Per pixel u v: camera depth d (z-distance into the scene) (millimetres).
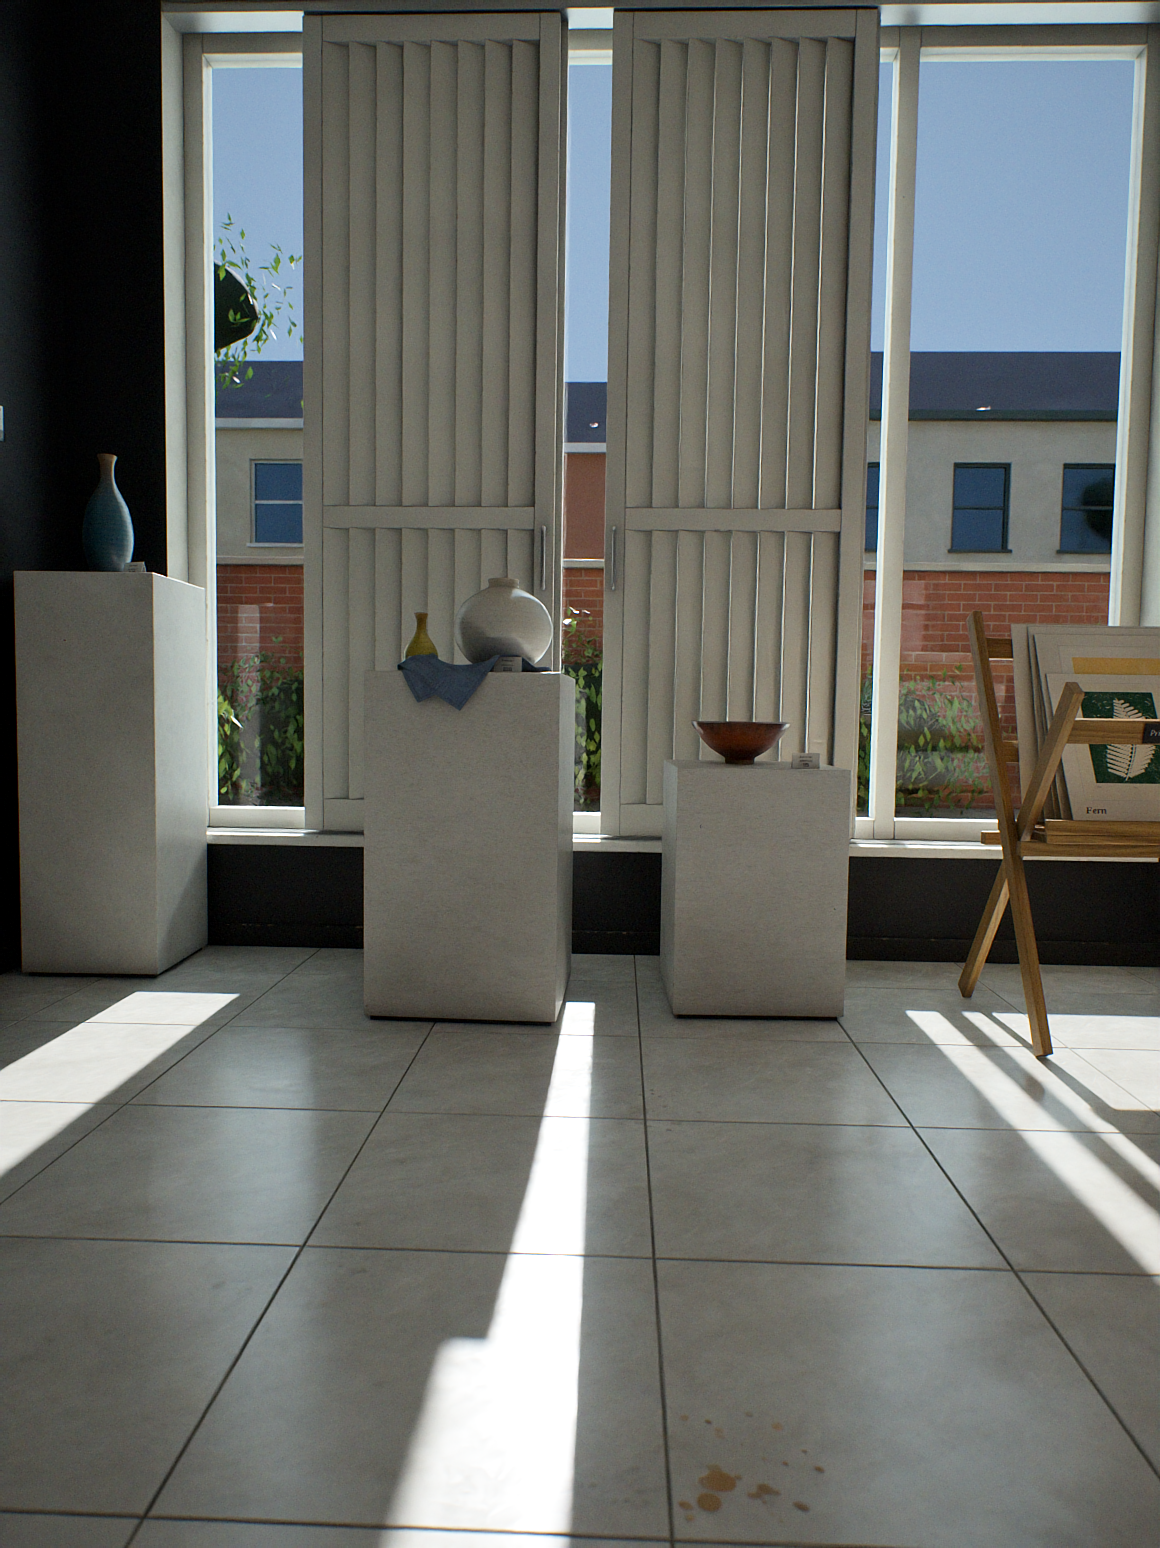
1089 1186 1515
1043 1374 1080
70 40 2821
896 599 2969
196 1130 1669
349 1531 861
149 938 2576
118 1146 1604
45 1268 1255
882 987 2605
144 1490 902
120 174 2839
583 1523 873
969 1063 2044
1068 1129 1723
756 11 2764
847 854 2279
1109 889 2860
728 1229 1373
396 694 2213
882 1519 882
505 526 2877
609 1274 1259
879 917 2889
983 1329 1158
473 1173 1528
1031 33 2858
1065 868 2861
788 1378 1067
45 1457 940
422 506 2885
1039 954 2866
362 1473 926
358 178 2836
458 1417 1001
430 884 2234
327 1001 2411
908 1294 1226
